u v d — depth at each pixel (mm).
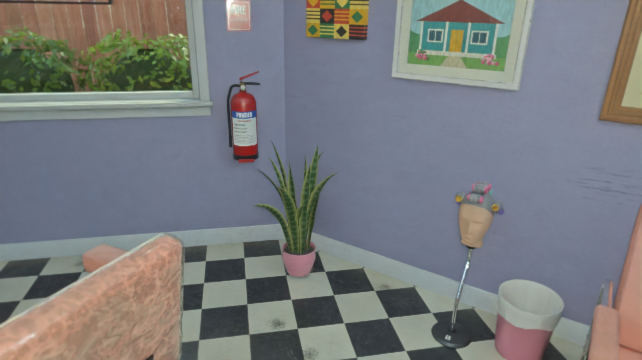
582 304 2038
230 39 2475
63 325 823
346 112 2442
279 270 2637
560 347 2072
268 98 2637
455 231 2288
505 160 2037
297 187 2816
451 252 2338
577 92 1795
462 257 2310
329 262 2729
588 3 1686
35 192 2581
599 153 1816
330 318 2237
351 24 2228
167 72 4068
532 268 2119
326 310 2296
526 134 1952
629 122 1699
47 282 2485
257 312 2272
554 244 2027
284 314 2261
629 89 1689
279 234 2976
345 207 2647
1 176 2512
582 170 1871
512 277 2189
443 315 2274
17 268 2609
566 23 1745
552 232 2016
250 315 2249
